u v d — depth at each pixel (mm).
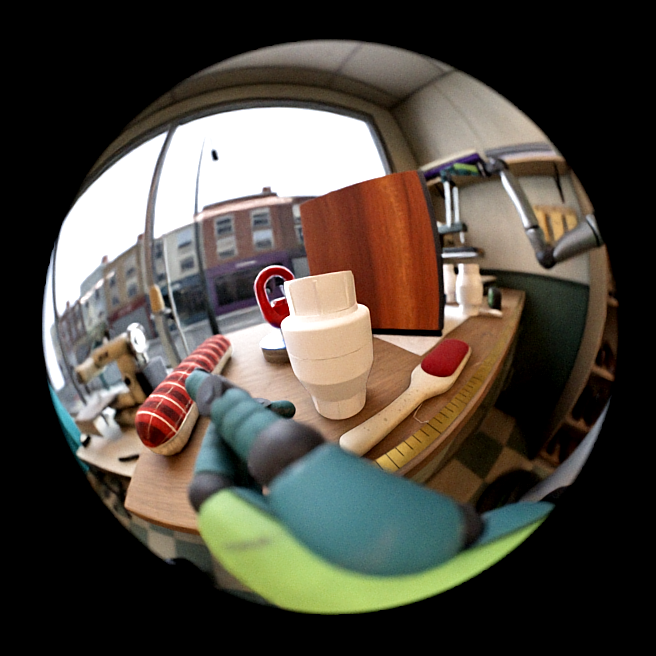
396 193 216
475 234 695
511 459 330
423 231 223
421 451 95
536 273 383
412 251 247
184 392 139
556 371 290
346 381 124
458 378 161
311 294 114
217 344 288
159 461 70
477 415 480
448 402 133
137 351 255
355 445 103
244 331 577
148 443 63
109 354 180
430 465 209
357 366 125
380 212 246
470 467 469
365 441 105
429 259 237
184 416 118
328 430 139
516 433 452
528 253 396
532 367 480
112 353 188
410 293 276
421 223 219
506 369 243
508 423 562
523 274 473
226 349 312
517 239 432
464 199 639
